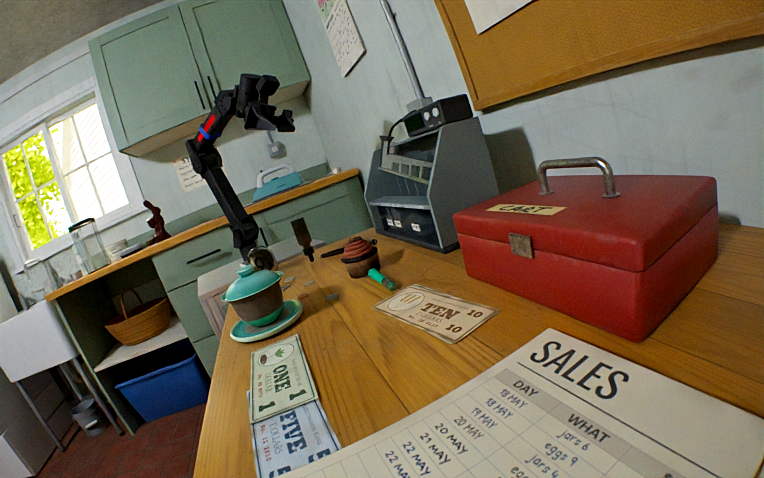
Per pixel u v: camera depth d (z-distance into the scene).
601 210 0.238
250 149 2.055
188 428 1.556
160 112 1.619
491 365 0.250
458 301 0.367
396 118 1.053
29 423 1.480
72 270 1.917
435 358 0.289
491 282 0.371
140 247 1.482
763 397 0.092
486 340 0.284
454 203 0.518
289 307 0.527
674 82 0.263
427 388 0.255
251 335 0.468
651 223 0.180
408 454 0.184
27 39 1.354
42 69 1.620
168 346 1.996
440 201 0.513
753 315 0.139
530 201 0.339
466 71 0.618
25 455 1.326
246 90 0.816
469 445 0.173
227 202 1.043
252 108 0.760
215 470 0.234
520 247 0.293
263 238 1.528
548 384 0.189
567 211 0.267
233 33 1.623
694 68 0.229
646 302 0.181
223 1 1.572
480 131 0.508
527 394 0.190
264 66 1.694
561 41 0.386
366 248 0.562
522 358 0.224
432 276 0.468
